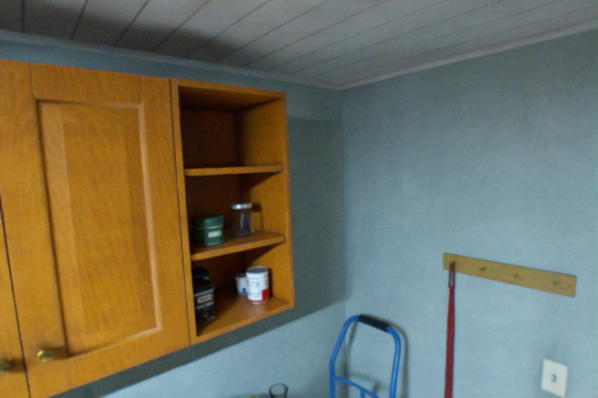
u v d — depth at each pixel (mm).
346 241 1777
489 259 1233
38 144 687
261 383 1498
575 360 1054
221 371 1364
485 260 1232
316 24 923
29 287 691
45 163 702
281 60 1239
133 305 829
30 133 676
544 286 1091
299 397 1654
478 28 977
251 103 1164
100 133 760
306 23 914
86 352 768
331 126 1675
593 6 833
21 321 685
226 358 1375
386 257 1590
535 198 1101
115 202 789
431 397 1475
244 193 1311
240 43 1049
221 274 1302
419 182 1421
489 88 1173
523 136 1109
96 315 777
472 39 1069
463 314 1329
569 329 1060
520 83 1098
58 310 727
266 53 1154
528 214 1121
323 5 810
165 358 1212
